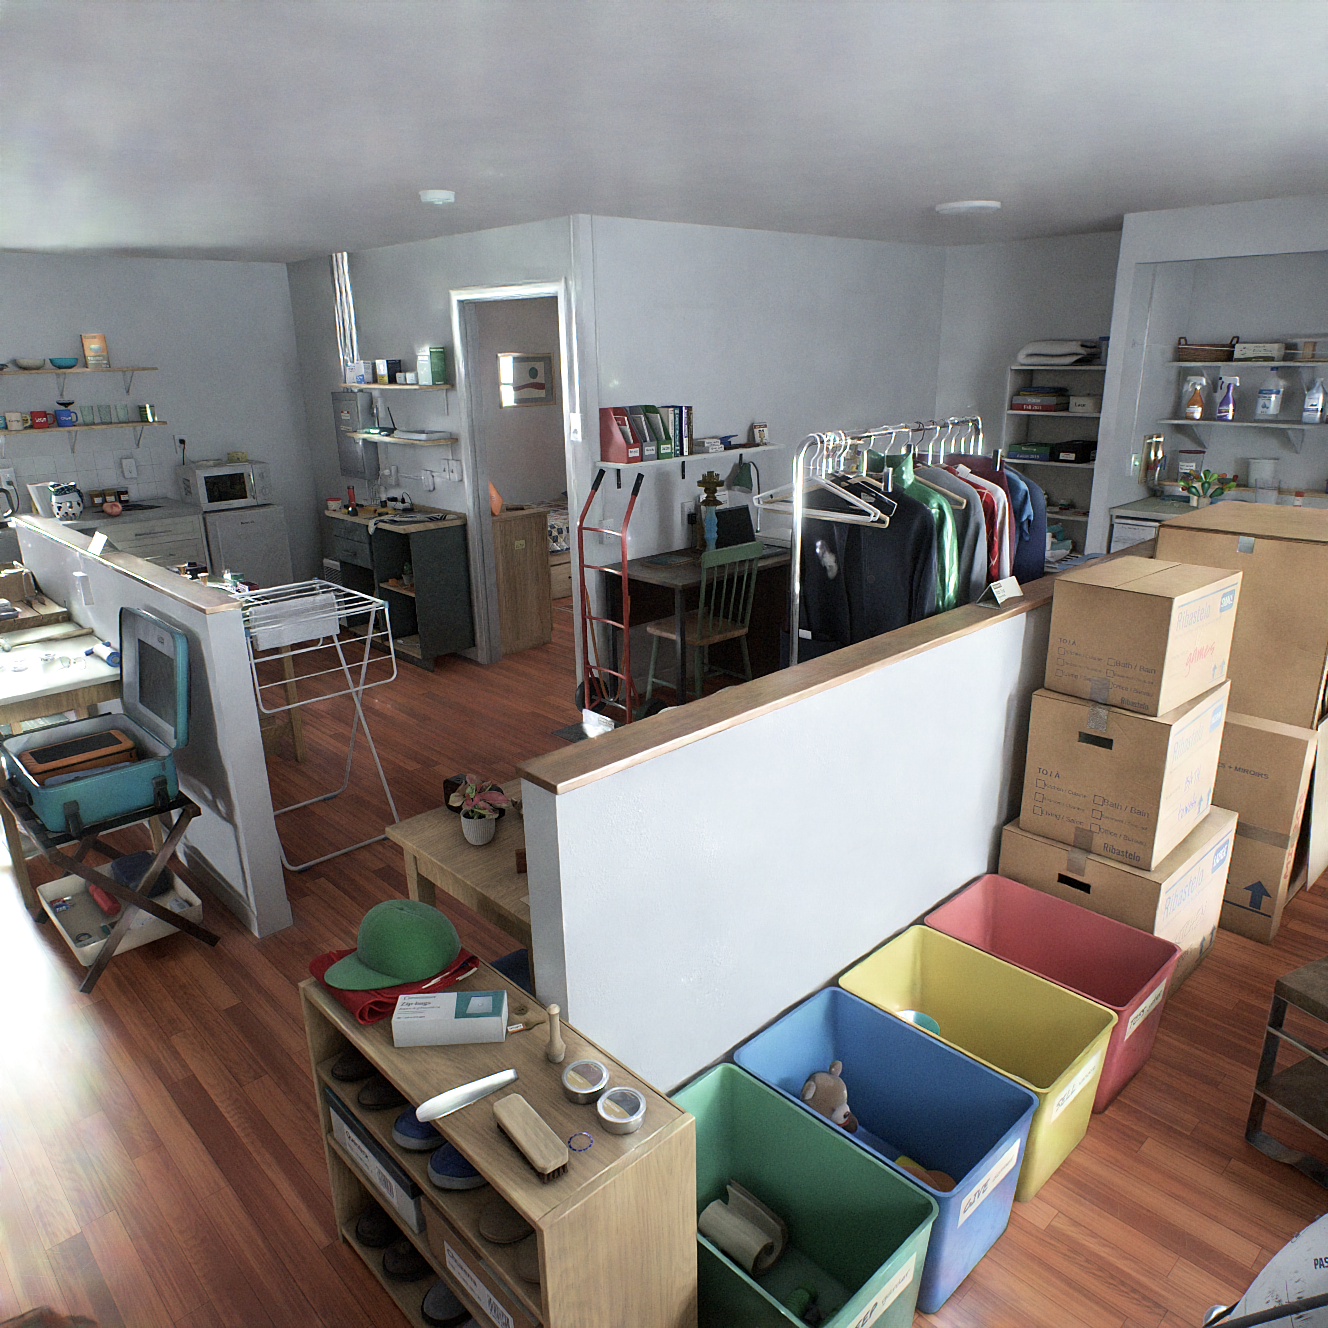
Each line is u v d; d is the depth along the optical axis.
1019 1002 2.409
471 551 5.688
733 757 1.962
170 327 6.178
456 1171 1.631
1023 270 6.067
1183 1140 2.306
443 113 2.474
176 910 3.154
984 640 2.578
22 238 4.893
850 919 2.414
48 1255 2.072
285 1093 2.511
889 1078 2.267
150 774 2.908
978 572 2.800
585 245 4.477
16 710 3.218
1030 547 3.007
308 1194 2.209
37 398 5.777
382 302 5.800
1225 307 5.326
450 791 2.293
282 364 6.697
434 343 5.501
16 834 3.297
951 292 6.438
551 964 1.797
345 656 6.084
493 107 2.423
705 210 4.394
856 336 5.956
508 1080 1.629
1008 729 2.790
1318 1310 0.622
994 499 2.815
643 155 3.081
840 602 2.926
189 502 6.254
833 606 2.951
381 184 3.518
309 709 5.197
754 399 5.461
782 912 2.202
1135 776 2.535
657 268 4.791
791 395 5.666
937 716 2.494
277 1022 2.777
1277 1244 2.038
